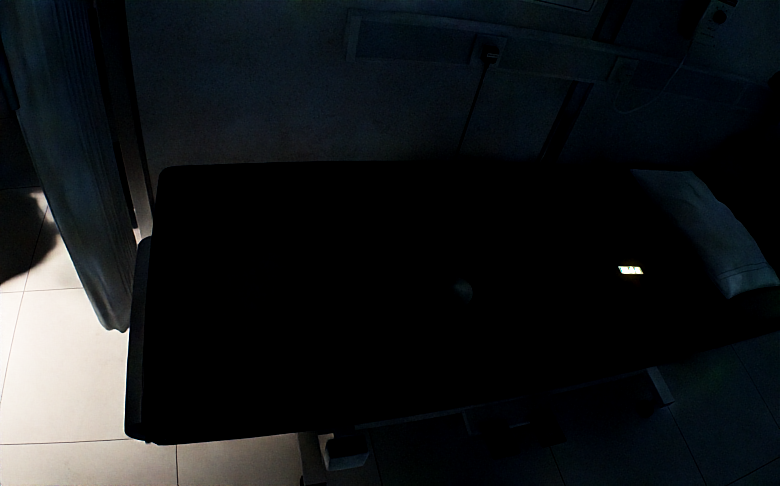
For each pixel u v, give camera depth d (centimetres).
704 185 138.6
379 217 114.4
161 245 97.1
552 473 153.8
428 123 137.2
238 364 83.5
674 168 158.7
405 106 130.9
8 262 164.0
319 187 117.2
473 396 89.6
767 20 130.1
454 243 113.6
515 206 127.1
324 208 112.8
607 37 125.9
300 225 107.9
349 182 120.4
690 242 123.9
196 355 82.8
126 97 107.0
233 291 87.7
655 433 170.2
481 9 113.0
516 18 116.8
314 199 114.1
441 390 88.0
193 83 110.0
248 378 82.2
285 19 104.1
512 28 116.3
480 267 110.3
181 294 90.4
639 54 127.6
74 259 105.1
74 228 97.7
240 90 115.0
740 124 167.8
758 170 160.9
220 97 114.9
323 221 110.1
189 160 126.5
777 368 204.3
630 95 145.1
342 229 109.7
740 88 145.5
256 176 115.9
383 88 124.9
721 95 146.3
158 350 81.9
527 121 144.7
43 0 63.7
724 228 123.4
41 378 139.3
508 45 117.1
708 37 124.5
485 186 130.1
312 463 128.9
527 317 103.1
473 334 97.5
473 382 90.3
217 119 119.4
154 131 116.8
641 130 158.6
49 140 80.0
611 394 178.8
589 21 121.2
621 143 161.5
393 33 108.1
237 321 86.0
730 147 172.3
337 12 105.8
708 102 147.9
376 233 110.9
